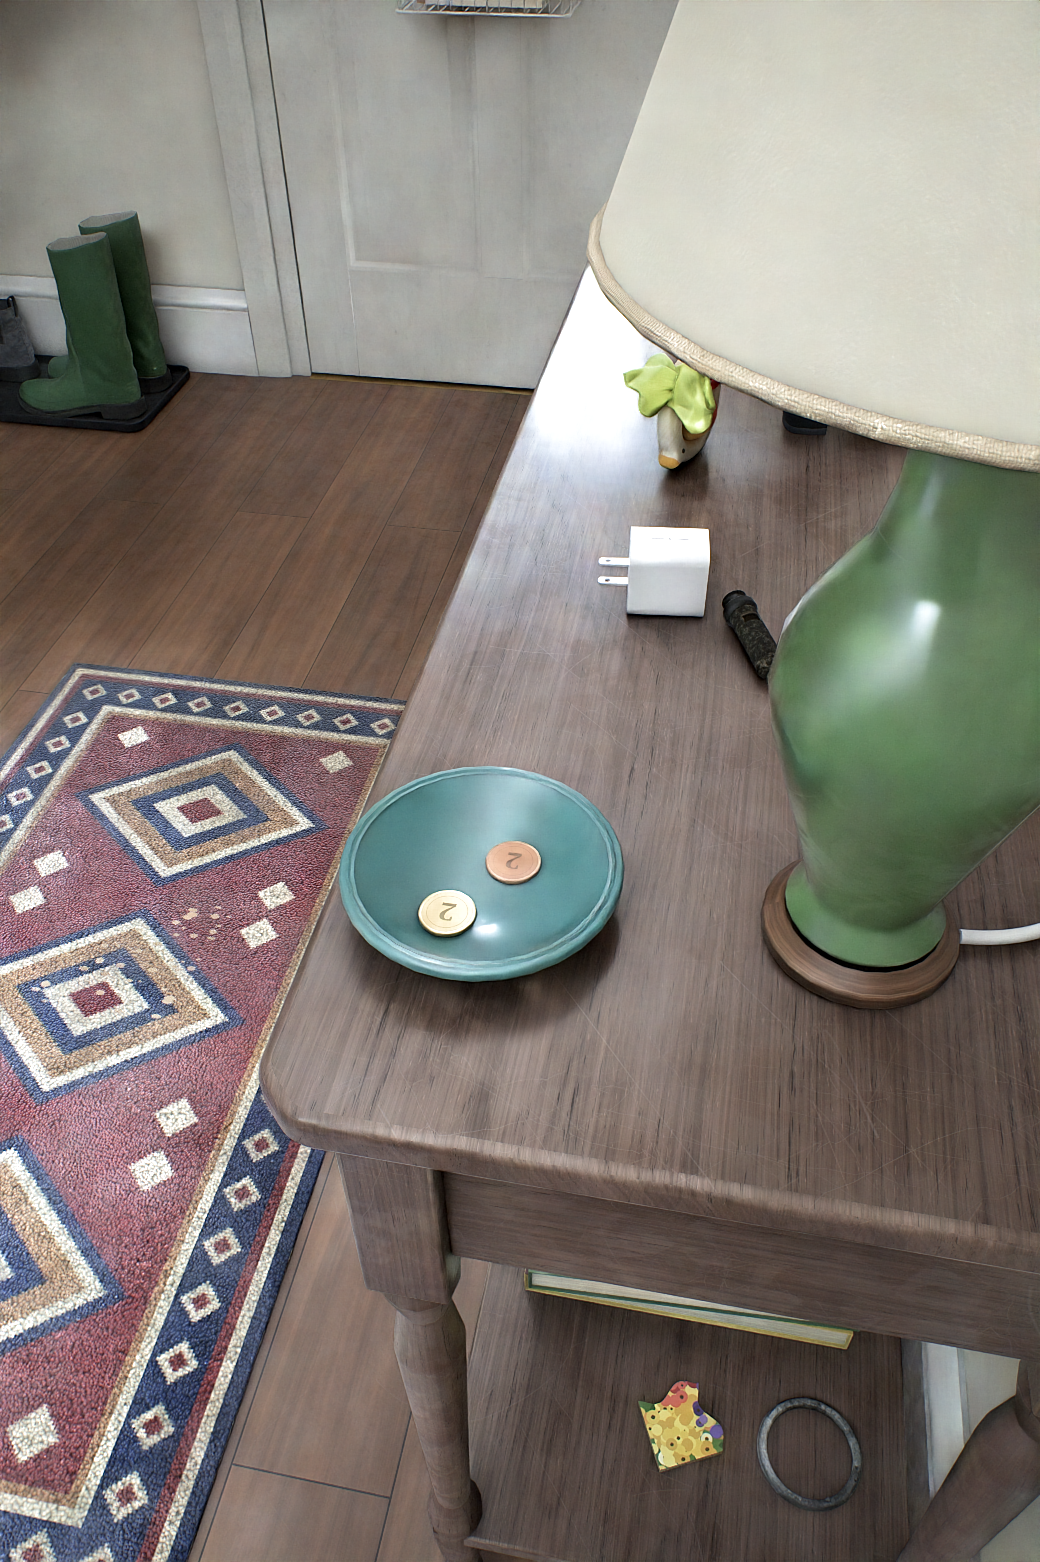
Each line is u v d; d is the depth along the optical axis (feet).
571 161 7.696
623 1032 1.531
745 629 2.088
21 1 7.650
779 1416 3.077
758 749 1.929
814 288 0.787
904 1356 3.501
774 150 0.789
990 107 0.697
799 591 2.259
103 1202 4.138
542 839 1.752
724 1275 1.742
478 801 1.777
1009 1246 1.329
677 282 0.878
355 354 8.866
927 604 1.174
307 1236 4.058
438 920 1.641
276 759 5.823
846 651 1.229
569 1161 1.402
